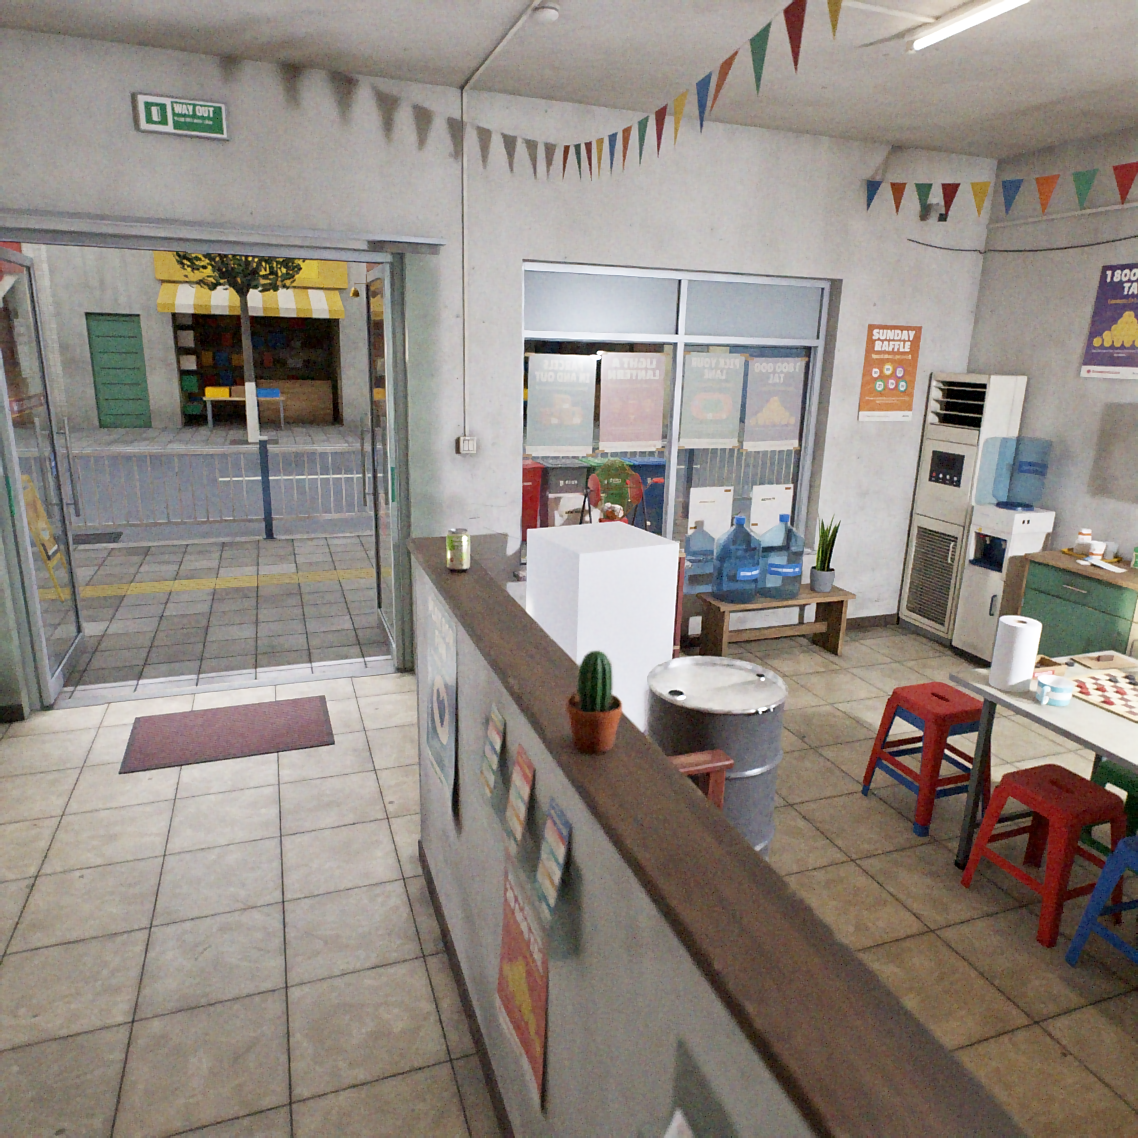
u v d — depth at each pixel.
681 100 2.745
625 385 4.753
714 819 1.127
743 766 2.626
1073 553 4.497
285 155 3.752
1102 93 3.751
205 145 3.637
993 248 5.129
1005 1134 0.682
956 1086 0.725
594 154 4.221
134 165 3.568
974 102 3.935
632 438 4.854
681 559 4.334
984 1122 0.692
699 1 2.876
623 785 1.208
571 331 4.533
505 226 4.162
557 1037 1.492
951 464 5.158
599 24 3.105
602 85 3.830
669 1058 1.029
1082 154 4.540
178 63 3.528
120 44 3.443
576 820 1.309
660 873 1.008
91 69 3.432
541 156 4.134
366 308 4.924
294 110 3.719
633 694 3.682
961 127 4.371
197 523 7.478
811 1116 0.706
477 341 4.263
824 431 5.161
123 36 3.365
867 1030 0.783
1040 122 4.239
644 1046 1.104
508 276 4.231
